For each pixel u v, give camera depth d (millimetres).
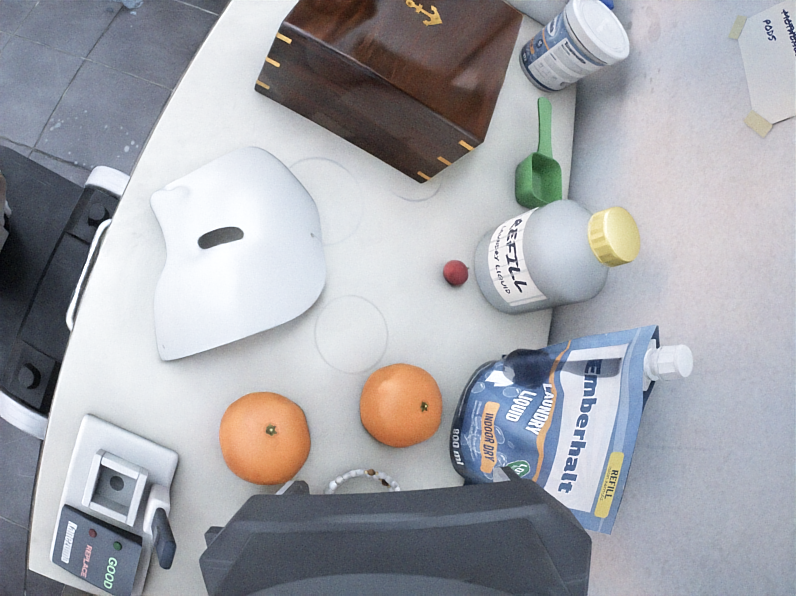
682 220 418
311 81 386
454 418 447
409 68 371
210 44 407
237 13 423
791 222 304
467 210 501
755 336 312
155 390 346
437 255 476
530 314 515
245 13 427
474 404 429
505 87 559
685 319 383
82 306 329
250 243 352
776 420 271
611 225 370
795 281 290
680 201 426
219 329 335
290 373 397
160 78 1182
